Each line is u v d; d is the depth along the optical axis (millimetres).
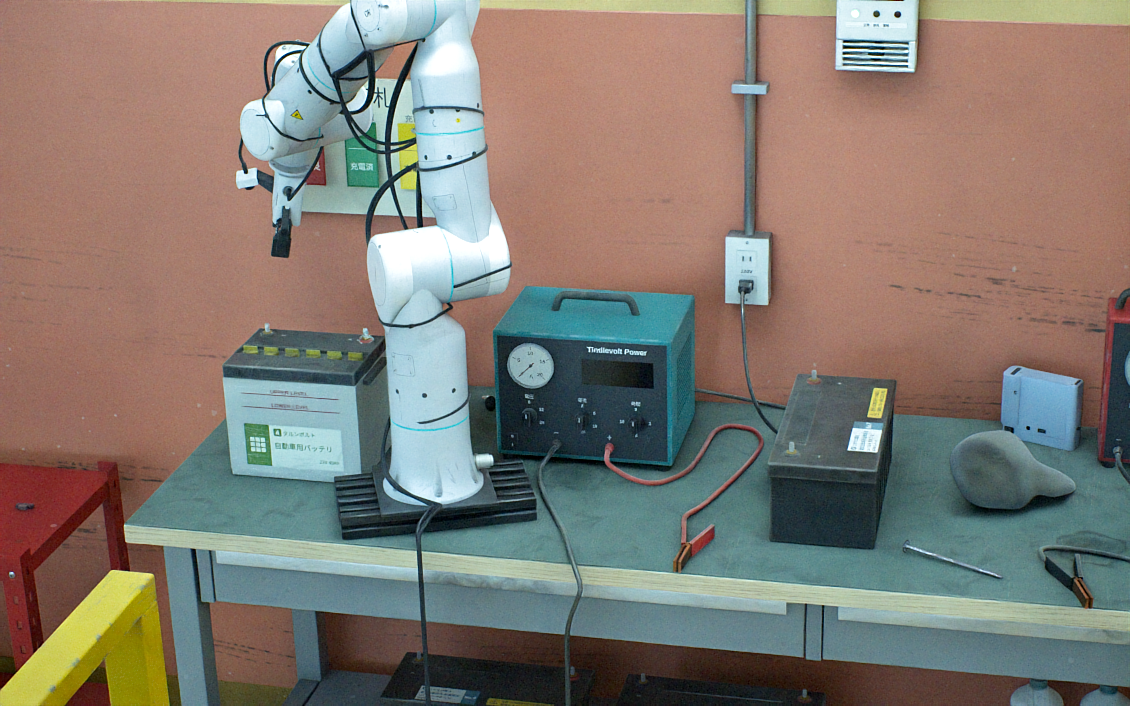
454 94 2981
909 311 3468
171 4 3578
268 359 3309
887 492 3237
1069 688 3660
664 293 3562
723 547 3076
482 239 3050
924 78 3314
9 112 3734
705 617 3079
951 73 3300
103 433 3946
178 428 3901
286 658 4042
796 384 3304
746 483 3283
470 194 3023
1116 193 3309
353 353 3311
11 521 3677
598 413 3317
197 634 3314
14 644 3573
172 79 3632
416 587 3180
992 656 2990
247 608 4019
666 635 3106
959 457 3120
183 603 3298
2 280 3872
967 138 3334
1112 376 3234
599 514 3193
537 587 3089
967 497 3135
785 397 3581
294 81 3132
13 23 3665
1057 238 3360
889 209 3410
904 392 3525
